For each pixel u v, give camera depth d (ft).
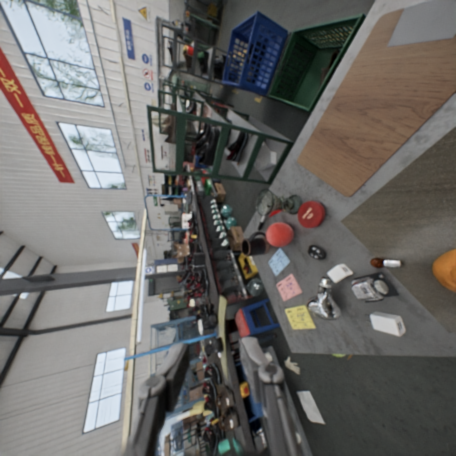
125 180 19.610
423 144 0.704
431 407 1.900
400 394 2.212
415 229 0.747
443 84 0.624
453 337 0.628
